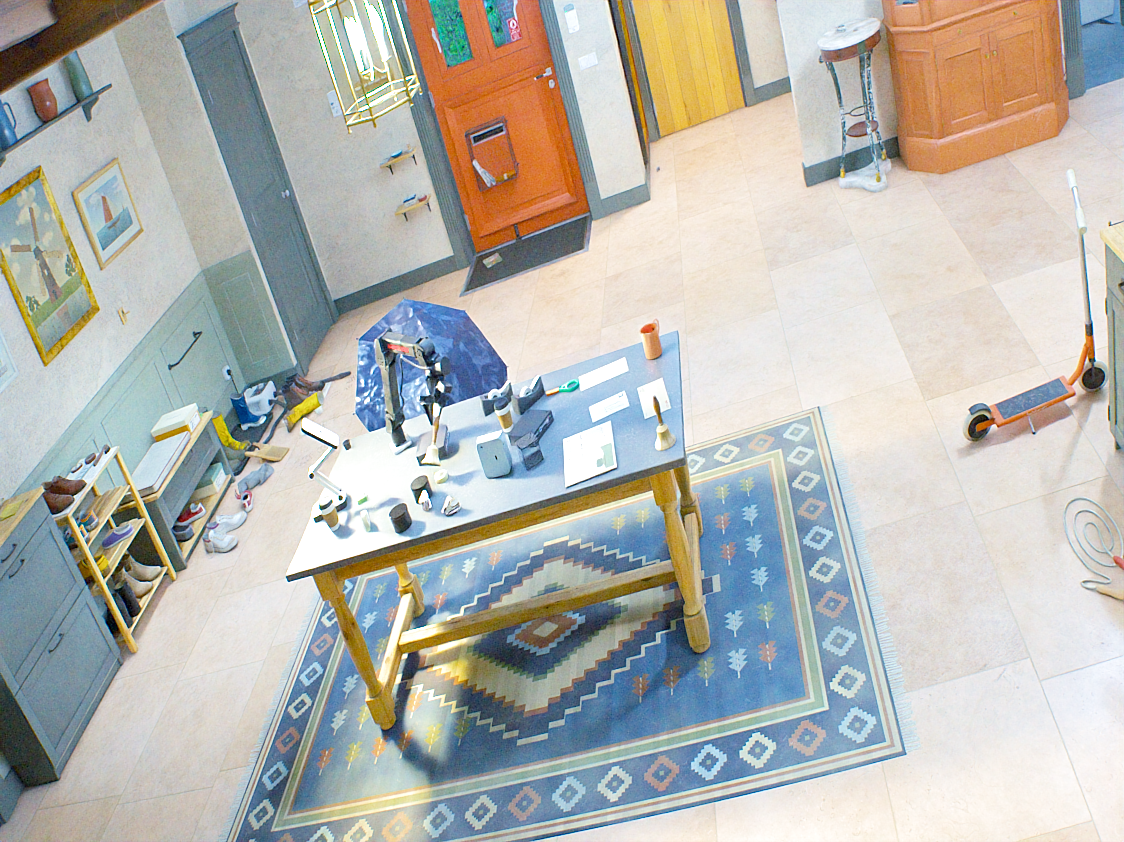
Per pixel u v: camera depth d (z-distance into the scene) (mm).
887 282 5390
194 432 6196
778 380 5024
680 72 8781
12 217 5286
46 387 5371
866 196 6383
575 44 7411
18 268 5274
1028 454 3856
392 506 3756
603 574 4311
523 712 3815
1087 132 5922
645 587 3992
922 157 6310
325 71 7664
